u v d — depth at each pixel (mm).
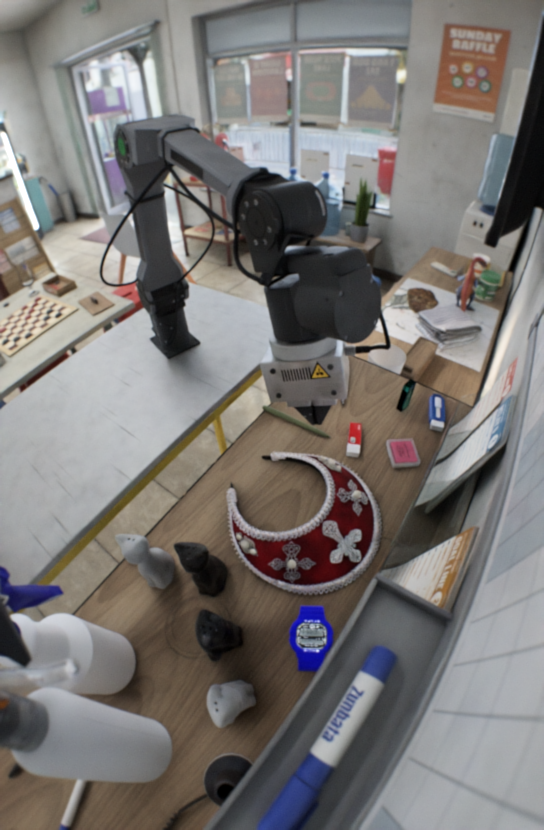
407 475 528
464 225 1589
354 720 156
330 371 337
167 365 673
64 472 515
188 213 3726
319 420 405
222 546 464
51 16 2456
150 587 427
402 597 212
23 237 2530
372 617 207
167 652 374
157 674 357
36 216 4043
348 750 157
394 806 107
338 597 416
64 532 449
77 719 140
